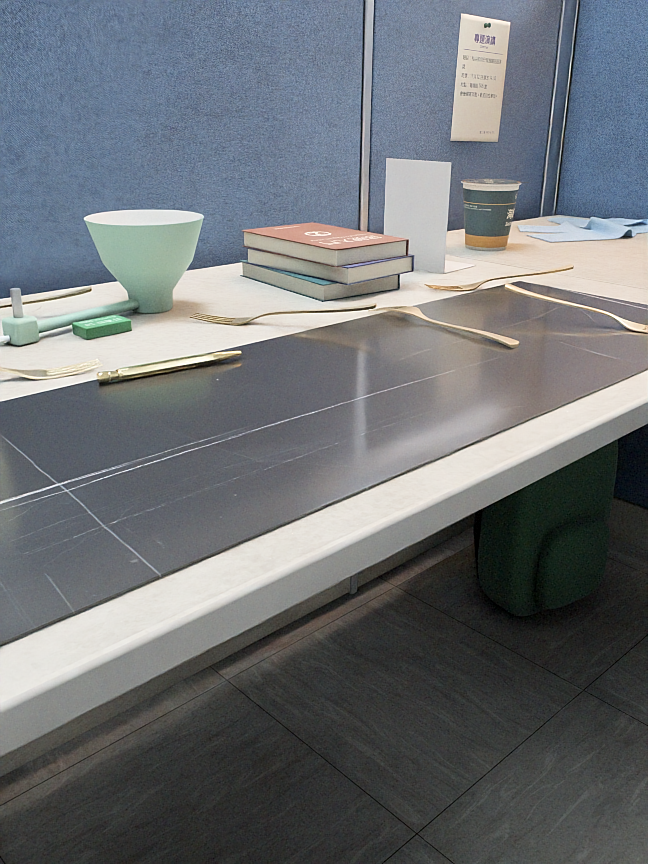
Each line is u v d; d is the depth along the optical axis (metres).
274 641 1.566
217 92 1.137
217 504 0.486
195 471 0.529
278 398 0.659
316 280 0.997
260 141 1.210
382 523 0.472
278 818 1.181
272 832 1.159
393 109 1.378
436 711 1.392
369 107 1.337
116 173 1.069
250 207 1.232
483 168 1.589
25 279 1.025
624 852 1.134
